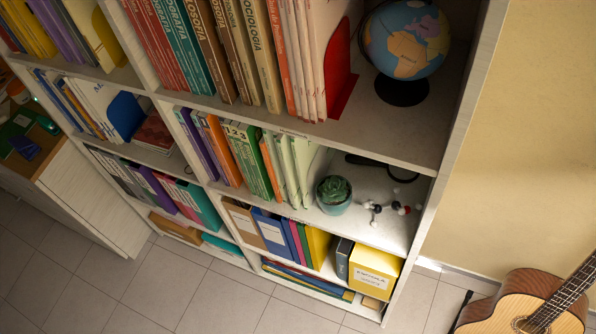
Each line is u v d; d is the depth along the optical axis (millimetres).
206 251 1698
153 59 659
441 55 527
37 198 1497
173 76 685
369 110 634
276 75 597
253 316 1589
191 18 534
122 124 1102
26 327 1658
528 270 1010
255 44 534
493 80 761
